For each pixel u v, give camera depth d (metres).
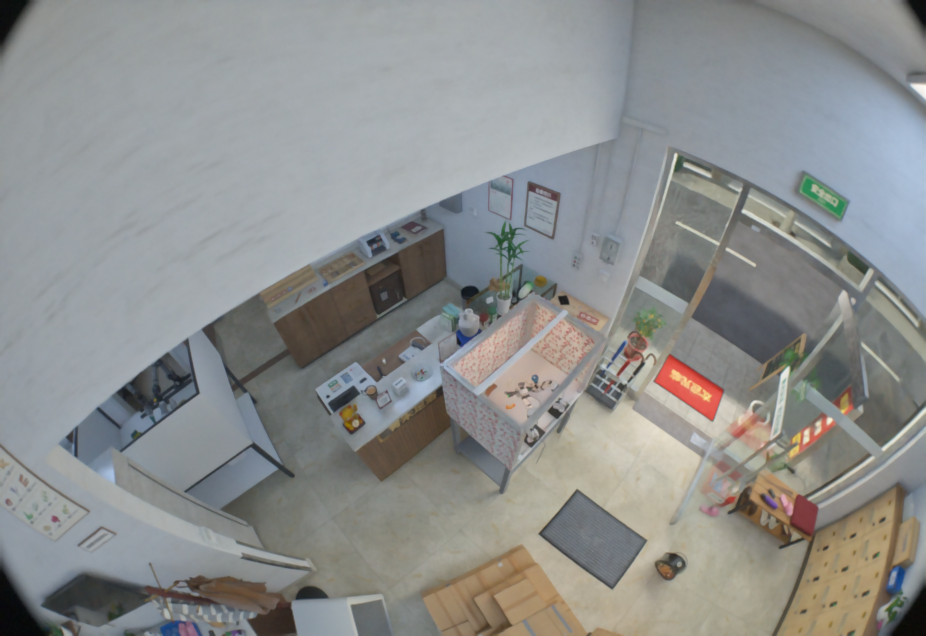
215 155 0.535
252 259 0.734
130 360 0.542
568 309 2.897
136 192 0.424
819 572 0.981
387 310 4.078
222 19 0.362
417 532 2.304
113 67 0.236
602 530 2.224
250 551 1.331
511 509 2.445
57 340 0.337
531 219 2.907
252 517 2.230
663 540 2.059
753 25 0.813
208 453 1.730
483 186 3.143
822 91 0.713
